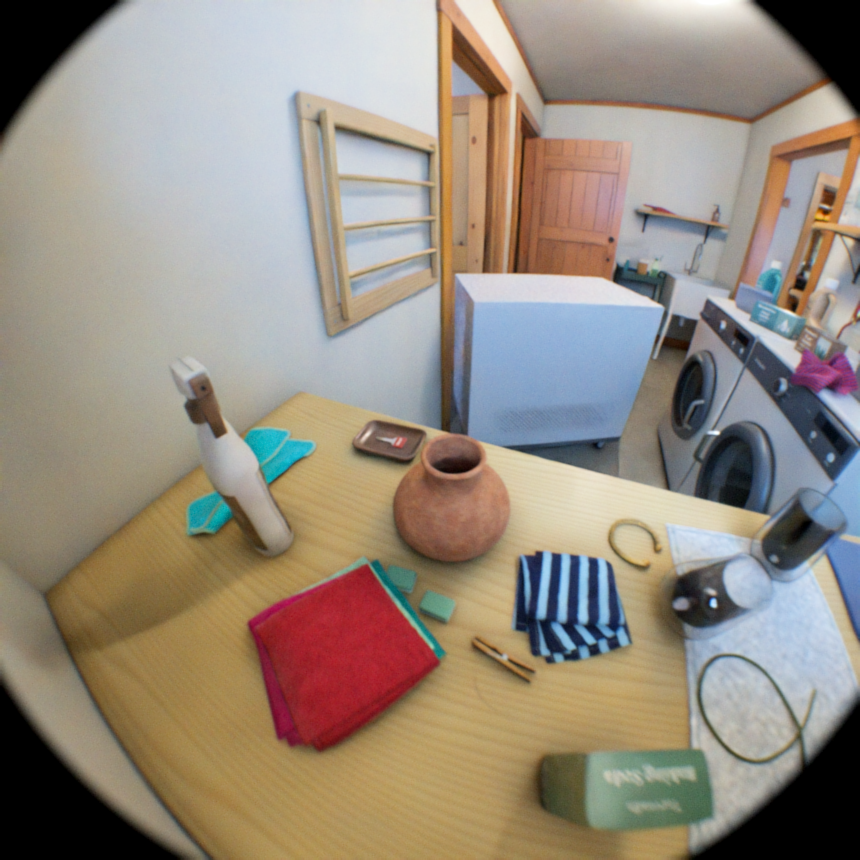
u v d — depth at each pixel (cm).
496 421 163.3
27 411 26.2
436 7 73.8
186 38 27.9
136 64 24.5
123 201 31.1
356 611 30.2
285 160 52.9
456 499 35.2
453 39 93.7
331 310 76.3
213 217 44.4
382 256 92.7
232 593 33.5
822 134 101.7
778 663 22.1
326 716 21.8
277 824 15.5
